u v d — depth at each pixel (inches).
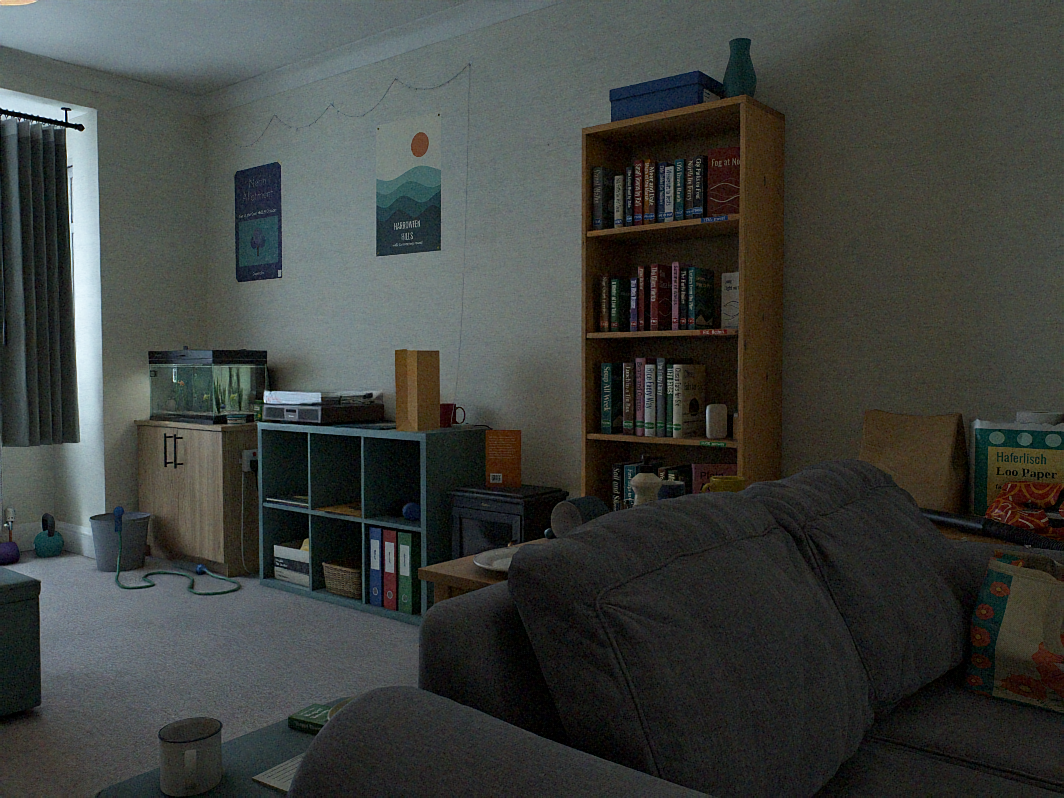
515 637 43.78
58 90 172.92
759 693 41.37
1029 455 91.75
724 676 40.71
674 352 123.11
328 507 152.37
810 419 112.34
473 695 42.57
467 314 148.78
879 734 55.78
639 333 113.96
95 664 118.52
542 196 138.01
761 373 108.76
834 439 110.50
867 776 48.63
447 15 146.60
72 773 86.91
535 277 139.42
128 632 132.67
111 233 181.41
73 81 174.67
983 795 46.53
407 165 156.35
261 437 159.64
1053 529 84.09
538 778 33.56
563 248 135.78
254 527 170.52
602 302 118.93
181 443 173.73
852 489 68.10
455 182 149.54
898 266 105.07
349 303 167.69
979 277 99.66
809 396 112.33
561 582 41.09
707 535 47.89
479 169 146.06
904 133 104.17
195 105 194.03
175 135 191.48
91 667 117.35
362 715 39.23
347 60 164.79
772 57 113.99
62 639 129.40
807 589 49.53
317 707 60.10
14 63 166.27
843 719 45.99
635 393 116.54
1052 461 90.57
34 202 173.91
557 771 33.84
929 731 55.09
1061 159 94.36
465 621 43.25
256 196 185.15
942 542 67.50
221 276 194.27
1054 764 50.63
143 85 183.52
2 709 98.67
